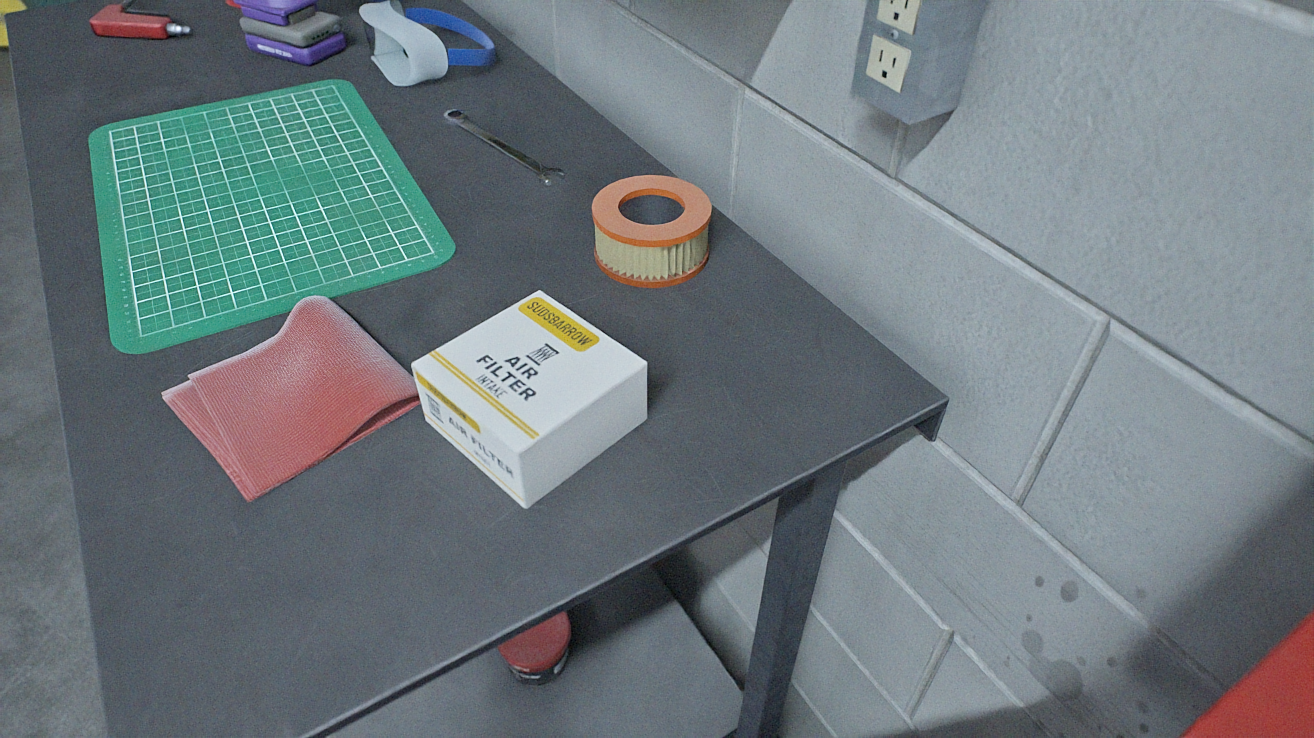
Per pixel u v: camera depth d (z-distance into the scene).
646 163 0.917
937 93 0.564
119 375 0.668
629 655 1.240
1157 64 0.460
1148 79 0.467
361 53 1.125
